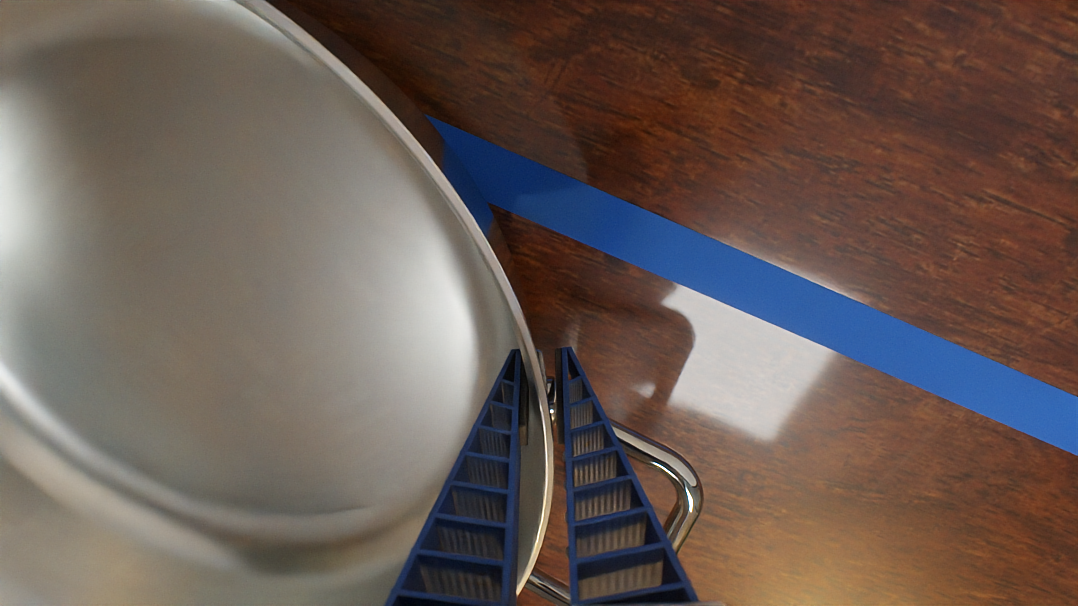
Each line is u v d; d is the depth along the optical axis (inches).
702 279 8.76
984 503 9.66
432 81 8.15
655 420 9.93
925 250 8.11
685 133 7.94
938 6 6.93
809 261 8.42
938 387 8.92
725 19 7.31
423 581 5.92
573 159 8.31
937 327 8.54
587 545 6.06
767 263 8.51
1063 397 8.69
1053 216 7.69
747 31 7.33
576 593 5.32
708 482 10.31
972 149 7.51
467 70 8.02
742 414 9.63
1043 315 8.24
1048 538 9.76
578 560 5.57
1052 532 9.70
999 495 9.55
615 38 7.58
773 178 8.01
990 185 7.65
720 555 10.97
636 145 8.10
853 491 9.94
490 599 5.90
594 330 9.39
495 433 6.92
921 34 7.07
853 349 8.87
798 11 7.16
